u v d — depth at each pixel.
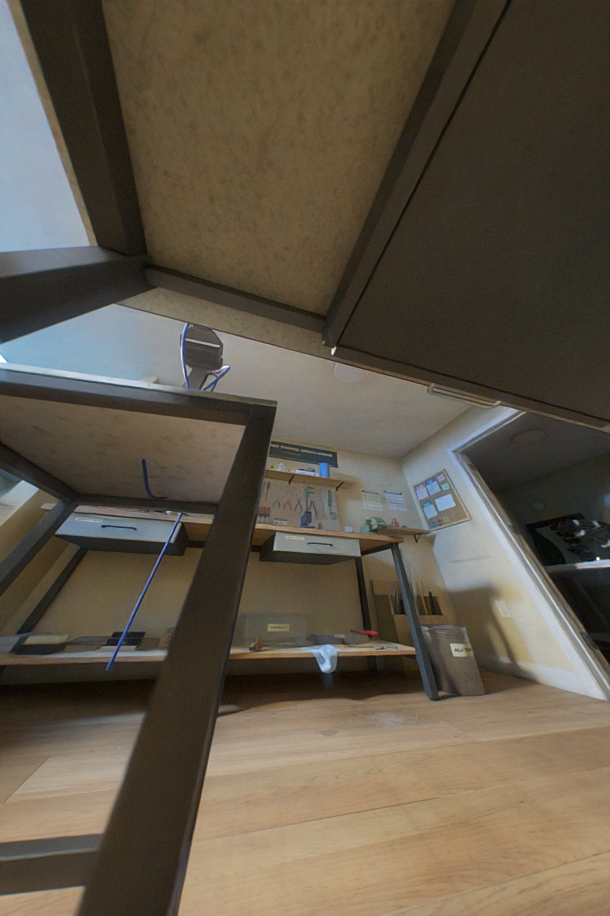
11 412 0.325
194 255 0.278
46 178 1.086
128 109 0.195
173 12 0.162
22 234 1.259
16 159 1.040
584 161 0.172
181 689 0.113
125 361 1.933
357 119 0.197
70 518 1.131
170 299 0.320
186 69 0.180
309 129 0.201
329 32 0.167
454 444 2.316
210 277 0.297
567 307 0.256
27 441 0.388
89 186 0.207
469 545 1.919
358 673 1.389
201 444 0.382
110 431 0.357
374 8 0.160
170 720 0.106
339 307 0.257
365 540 1.535
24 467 0.440
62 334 1.744
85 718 0.805
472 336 0.286
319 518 2.132
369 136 0.204
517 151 0.169
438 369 0.328
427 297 0.251
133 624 1.332
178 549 1.351
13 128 0.971
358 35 0.167
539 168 0.175
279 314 0.308
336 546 1.402
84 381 0.271
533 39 0.135
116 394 0.264
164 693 0.111
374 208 0.222
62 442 0.387
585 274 0.230
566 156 0.170
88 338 1.766
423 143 0.163
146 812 0.089
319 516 2.147
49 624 1.245
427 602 1.754
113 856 0.082
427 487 2.506
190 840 0.292
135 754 0.098
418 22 0.163
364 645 1.258
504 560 1.653
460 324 0.274
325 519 2.142
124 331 1.712
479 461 3.147
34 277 0.161
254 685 1.151
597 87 0.147
